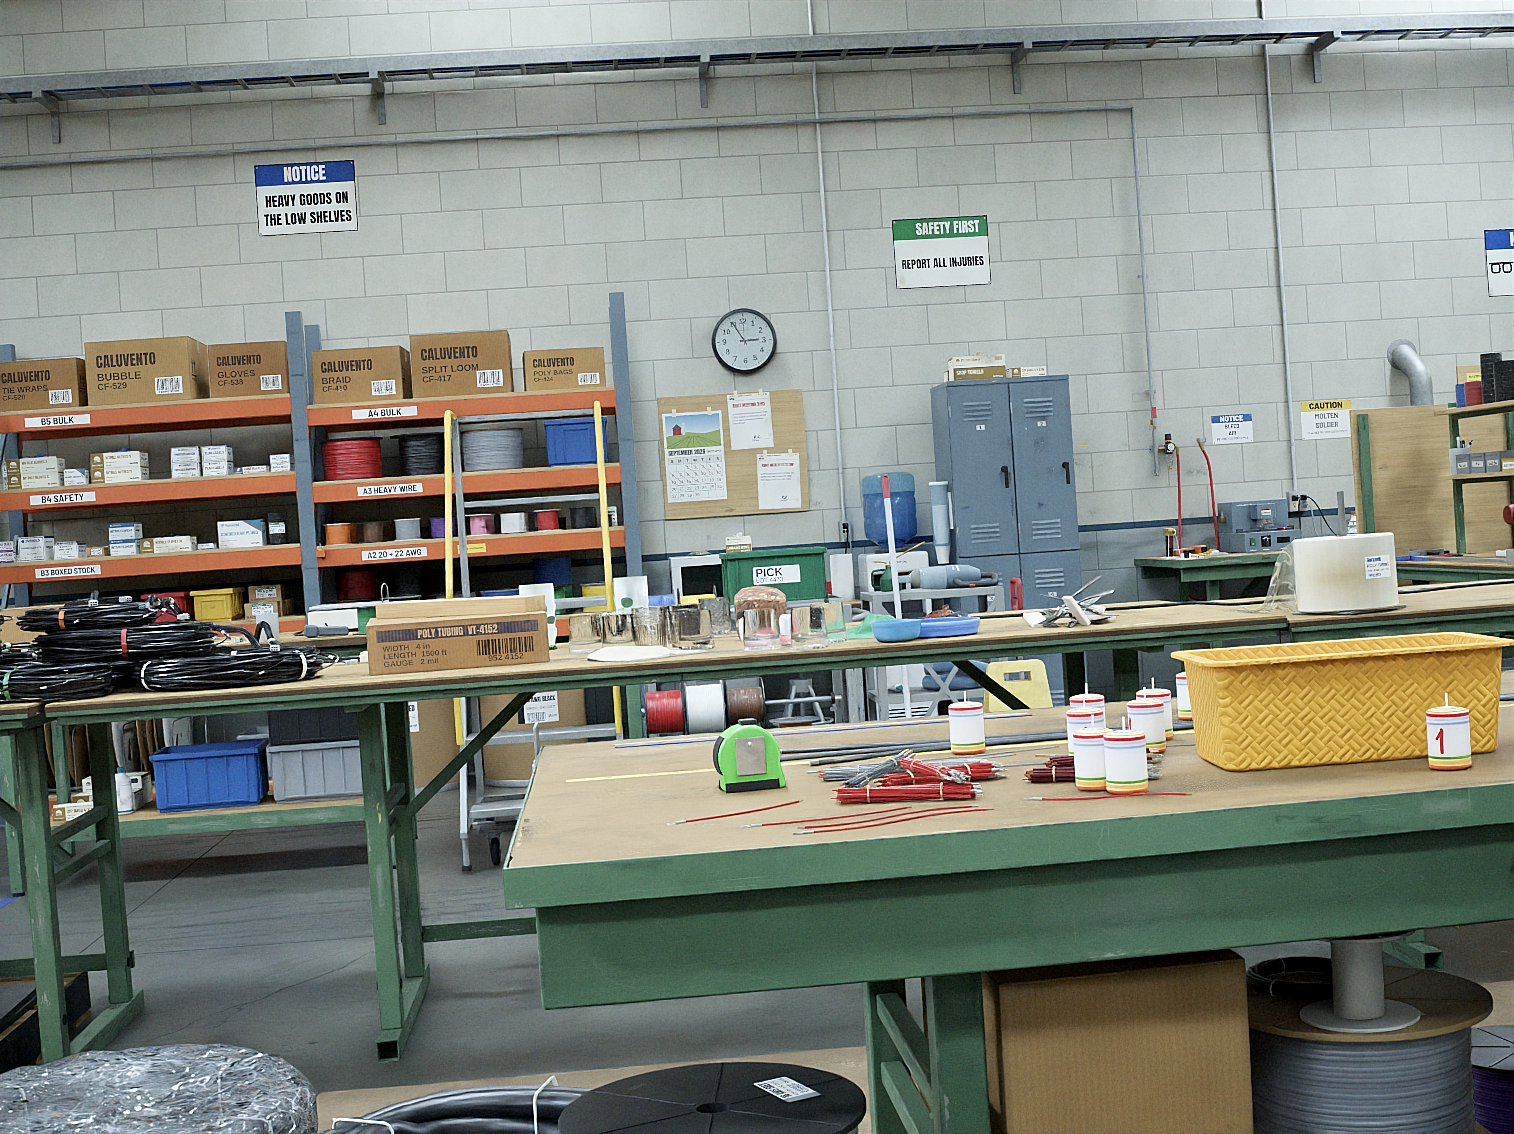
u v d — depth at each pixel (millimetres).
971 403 8824
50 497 8303
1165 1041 1820
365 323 9056
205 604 8412
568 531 8509
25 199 8905
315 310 9034
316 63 8751
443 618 4183
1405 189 9506
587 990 1608
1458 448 6842
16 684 3869
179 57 8960
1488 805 1638
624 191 9157
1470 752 1741
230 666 3963
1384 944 4446
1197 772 1845
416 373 8476
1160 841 1612
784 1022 4210
